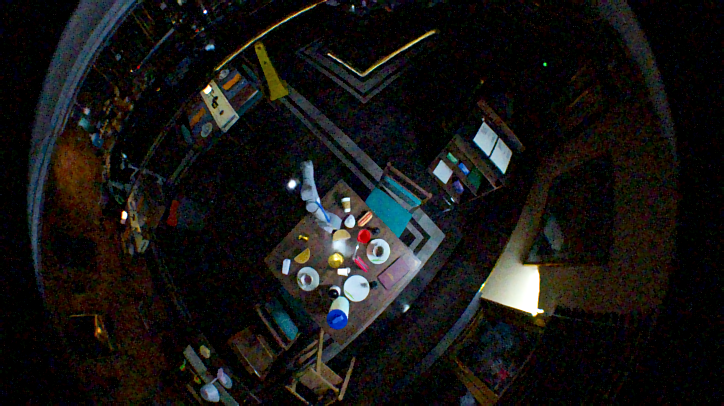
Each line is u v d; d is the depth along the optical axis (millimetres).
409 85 2676
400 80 2699
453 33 3158
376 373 1283
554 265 612
